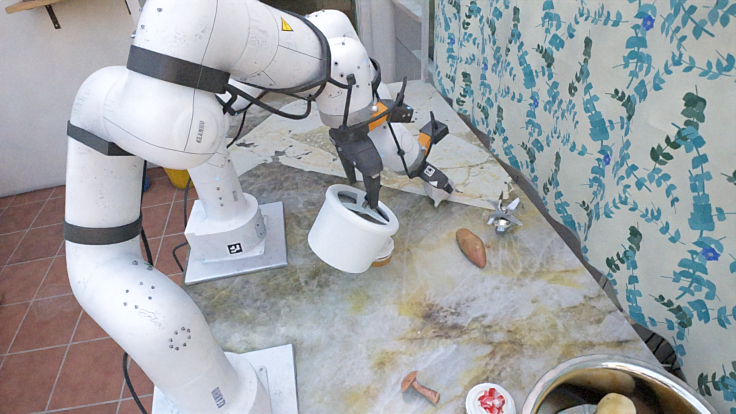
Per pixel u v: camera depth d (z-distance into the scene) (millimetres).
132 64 294
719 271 481
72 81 2141
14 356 1516
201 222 762
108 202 399
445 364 598
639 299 606
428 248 789
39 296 1769
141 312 351
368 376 591
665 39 482
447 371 589
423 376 586
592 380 509
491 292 696
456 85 1187
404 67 2292
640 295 602
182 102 304
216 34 306
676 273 533
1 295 1759
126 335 351
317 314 684
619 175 609
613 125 626
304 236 838
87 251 396
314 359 618
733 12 385
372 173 551
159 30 285
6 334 1603
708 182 457
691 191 487
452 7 1126
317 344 639
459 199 901
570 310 655
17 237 2122
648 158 546
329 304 699
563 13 685
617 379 502
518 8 801
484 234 809
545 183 854
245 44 333
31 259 1972
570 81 709
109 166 387
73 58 2068
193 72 302
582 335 617
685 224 501
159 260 1914
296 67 394
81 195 381
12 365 1483
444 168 999
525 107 872
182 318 370
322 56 414
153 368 371
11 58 1981
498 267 739
